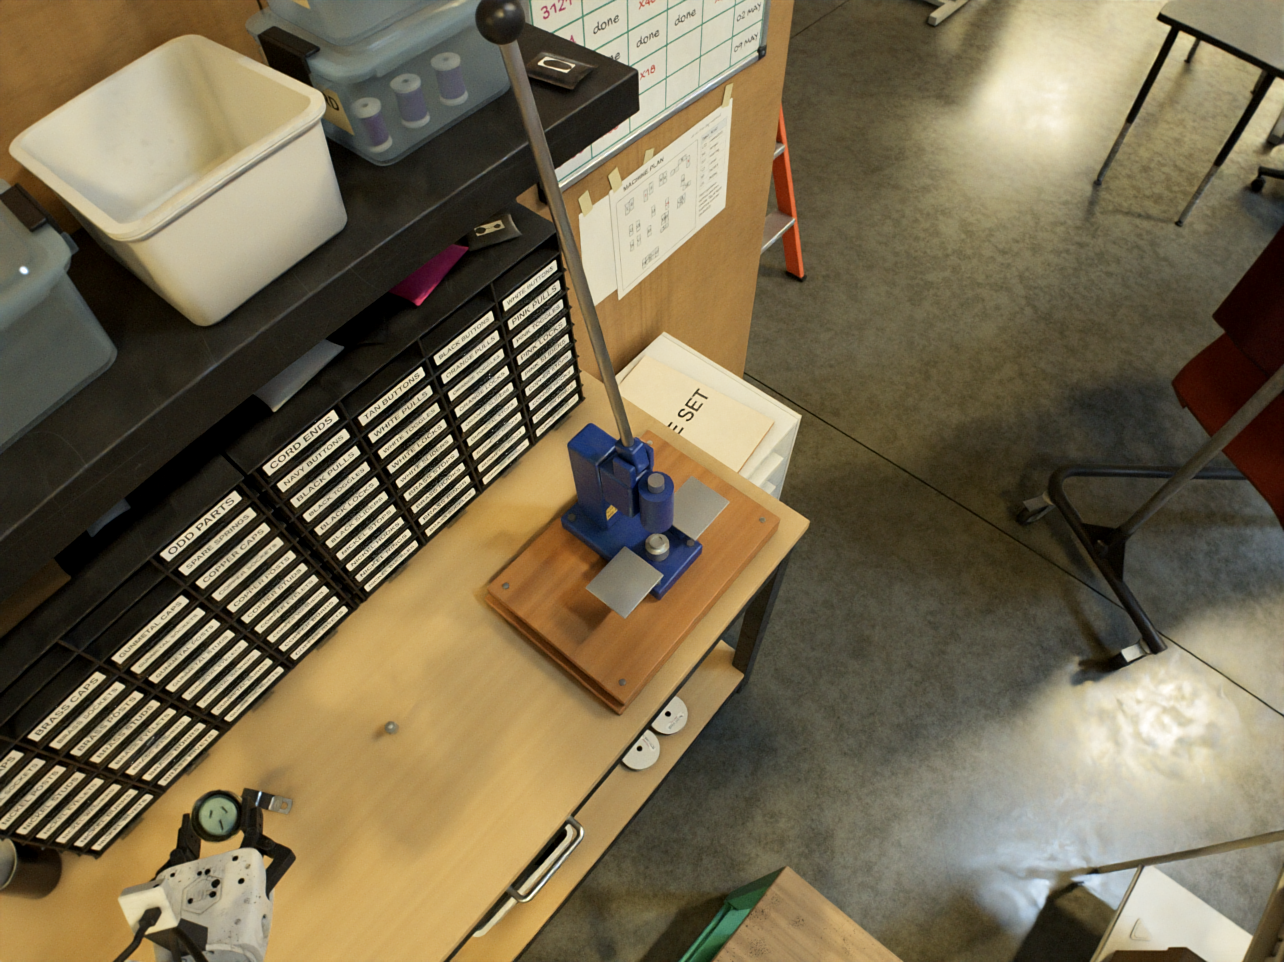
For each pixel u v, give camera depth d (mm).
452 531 1176
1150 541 2158
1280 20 2377
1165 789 1807
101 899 903
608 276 1479
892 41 3496
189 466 801
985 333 2557
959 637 2020
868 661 1989
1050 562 2136
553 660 1073
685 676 1083
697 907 1700
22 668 685
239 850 669
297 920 901
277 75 572
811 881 1725
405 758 1005
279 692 1049
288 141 548
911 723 1907
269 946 885
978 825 1780
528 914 1545
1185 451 2316
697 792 1828
